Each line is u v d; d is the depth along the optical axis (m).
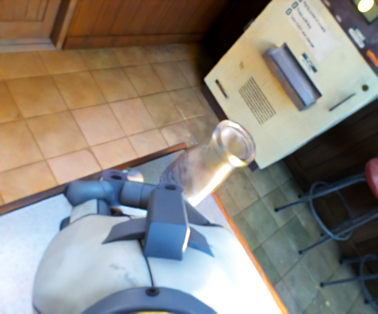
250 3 2.070
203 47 2.334
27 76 1.475
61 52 1.637
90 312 0.096
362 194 1.934
